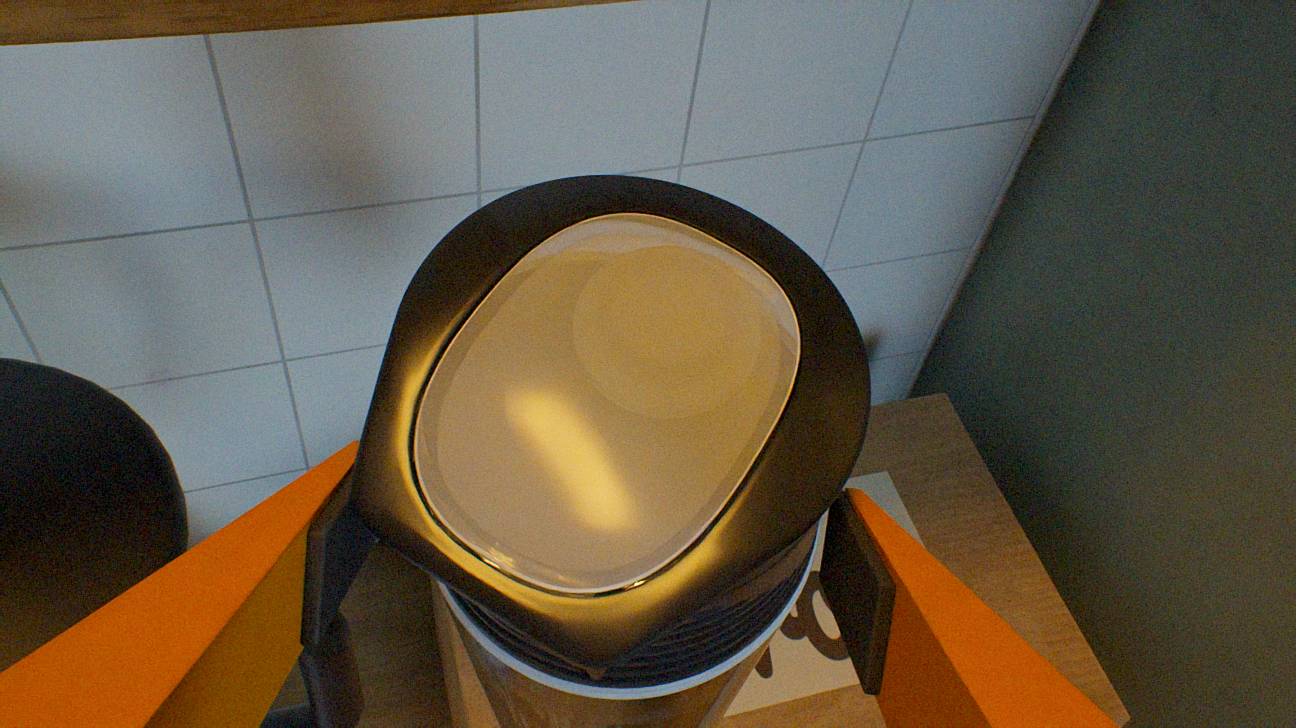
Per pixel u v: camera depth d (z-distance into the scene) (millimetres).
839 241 647
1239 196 512
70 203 473
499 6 231
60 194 469
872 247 661
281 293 546
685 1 486
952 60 563
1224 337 533
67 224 481
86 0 206
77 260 497
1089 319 619
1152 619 615
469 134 505
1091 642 669
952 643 117
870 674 136
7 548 327
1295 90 478
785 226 622
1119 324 598
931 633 120
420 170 513
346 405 626
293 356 583
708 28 501
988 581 605
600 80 504
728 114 544
